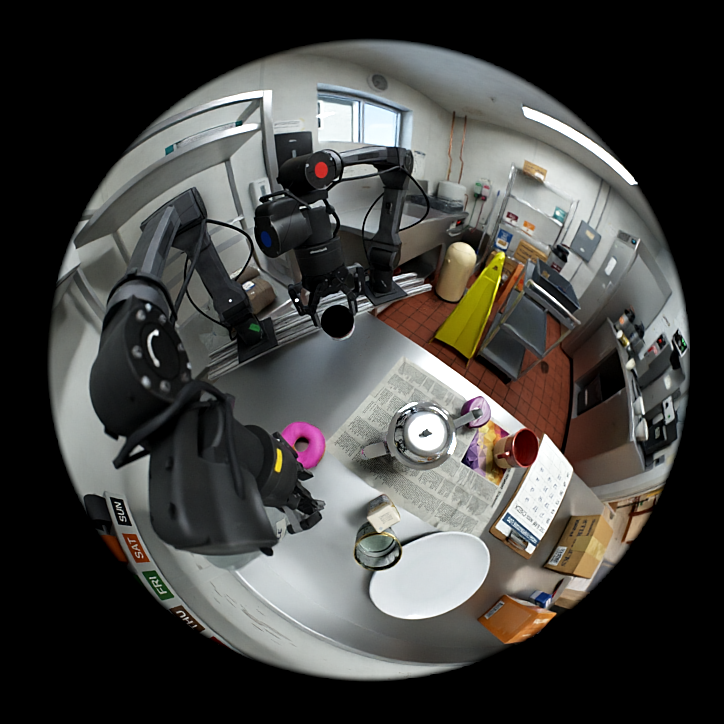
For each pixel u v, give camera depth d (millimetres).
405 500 302
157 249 60
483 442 360
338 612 130
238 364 454
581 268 1188
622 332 573
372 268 508
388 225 406
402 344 506
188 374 74
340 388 435
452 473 328
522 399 1333
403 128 884
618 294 600
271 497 117
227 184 517
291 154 564
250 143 390
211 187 456
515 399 1336
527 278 913
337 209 1217
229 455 75
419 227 1157
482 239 2073
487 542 223
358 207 1342
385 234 427
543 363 1546
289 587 159
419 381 447
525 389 1385
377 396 425
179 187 297
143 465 133
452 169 1601
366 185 1212
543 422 1194
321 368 463
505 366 1345
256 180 589
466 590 142
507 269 1925
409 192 1614
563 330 1727
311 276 278
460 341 1413
